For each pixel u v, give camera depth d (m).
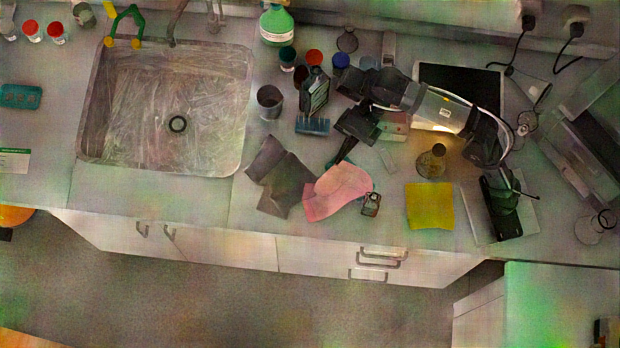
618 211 1.785
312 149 1.931
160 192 1.886
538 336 1.783
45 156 1.912
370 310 2.687
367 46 2.032
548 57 2.035
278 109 1.906
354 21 2.011
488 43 2.038
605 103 1.785
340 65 1.928
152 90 2.190
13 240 2.743
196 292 2.697
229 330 2.654
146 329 2.648
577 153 1.785
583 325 1.792
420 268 2.266
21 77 1.985
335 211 1.849
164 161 2.119
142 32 1.926
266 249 2.228
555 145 1.859
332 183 1.732
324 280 2.721
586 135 1.788
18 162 1.904
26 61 2.001
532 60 2.030
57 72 1.991
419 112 1.510
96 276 2.707
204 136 2.146
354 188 1.808
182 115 2.165
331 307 2.689
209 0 1.873
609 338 1.676
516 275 1.832
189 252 2.439
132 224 2.097
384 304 2.695
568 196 1.903
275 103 1.968
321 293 2.705
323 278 2.723
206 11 2.043
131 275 2.711
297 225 1.865
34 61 2.001
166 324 2.656
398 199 1.892
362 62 1.932
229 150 2.133
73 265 2.718
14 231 2.755
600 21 1.888
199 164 2.118
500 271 2.741
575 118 1.802
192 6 2.022
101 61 2.024
